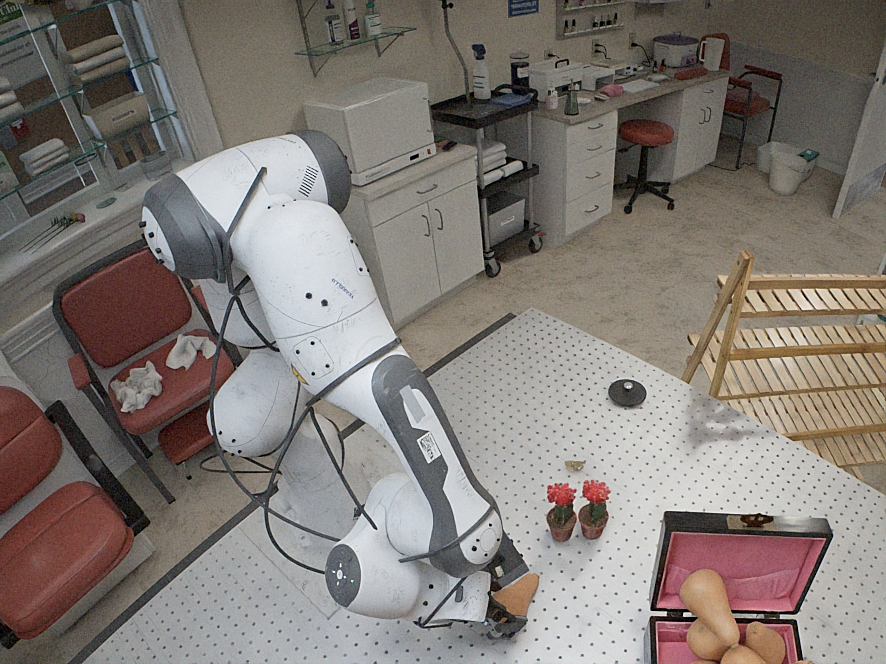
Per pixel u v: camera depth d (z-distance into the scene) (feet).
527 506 3.583
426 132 6.986
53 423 5.356
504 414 4.022
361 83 6.626
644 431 3.951
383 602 2.116
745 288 3.464
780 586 2.859
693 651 2.771
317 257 1.492
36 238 5.127
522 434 3.917
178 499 7.052
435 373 4.264
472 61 7.973
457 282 9.086
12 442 4.897
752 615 3.192
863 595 3.267
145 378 5.972
